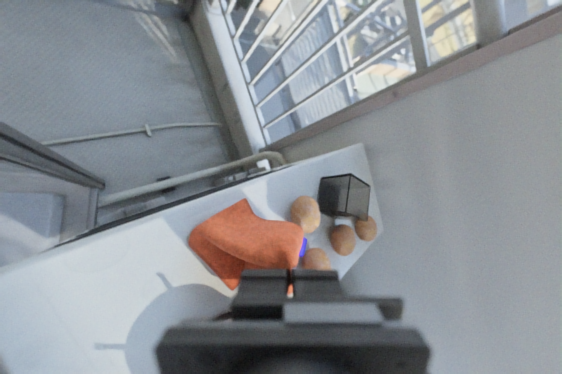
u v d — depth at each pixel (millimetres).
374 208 541
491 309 485
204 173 996
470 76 378
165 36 999
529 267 407
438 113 433
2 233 498
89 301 177
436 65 420
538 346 440
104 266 185
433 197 497
